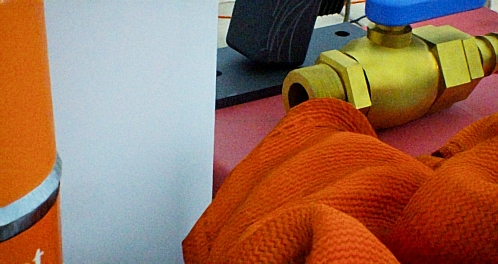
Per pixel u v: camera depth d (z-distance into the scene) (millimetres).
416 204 235
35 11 189
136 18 265
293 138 270
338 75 345
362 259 209
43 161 200
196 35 279
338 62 345
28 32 187
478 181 229
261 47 386
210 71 290
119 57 267
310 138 273
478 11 477
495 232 226
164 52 273
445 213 229
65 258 283
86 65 262
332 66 347
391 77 346
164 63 275
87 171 275
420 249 238
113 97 270
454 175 232
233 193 264
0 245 194
